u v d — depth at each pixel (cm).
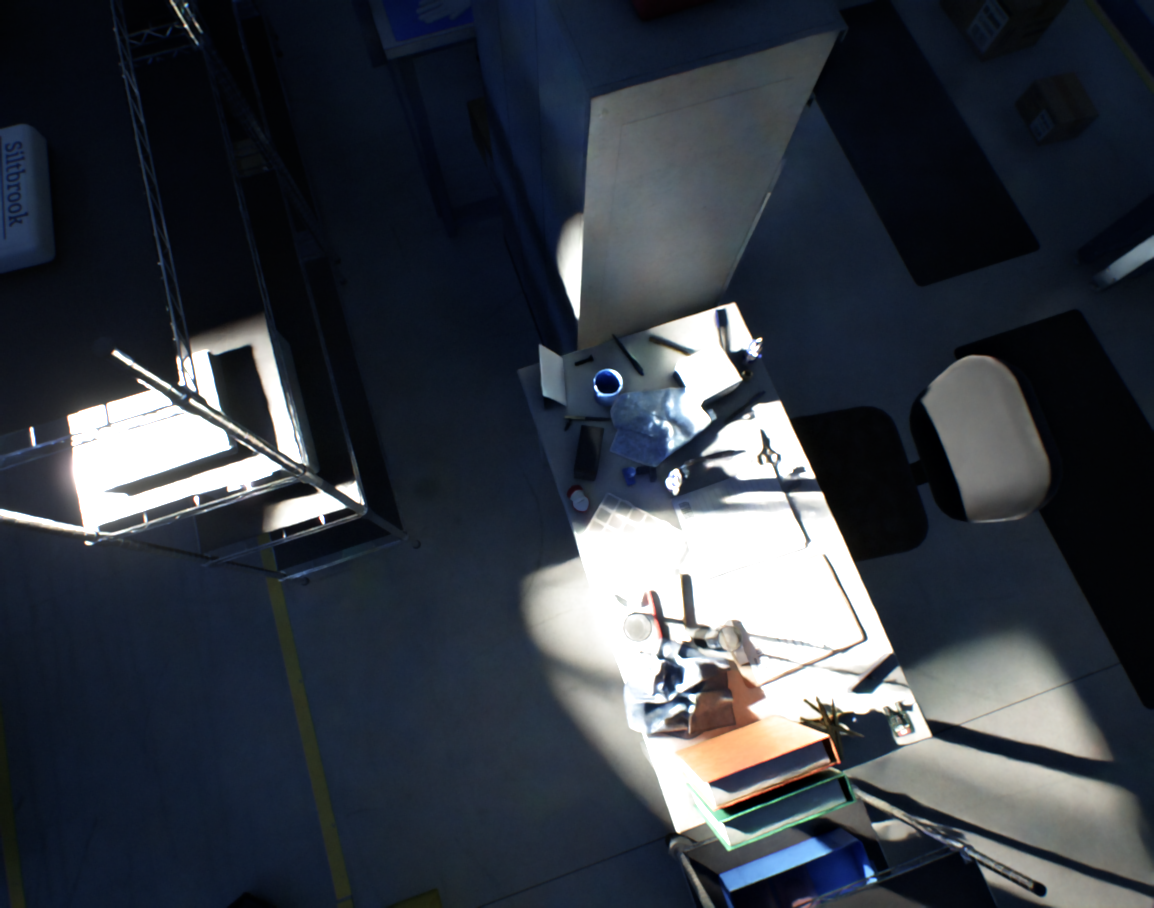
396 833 202.0
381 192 263.3
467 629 218.2
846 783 109.6
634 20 94.8
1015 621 218.6
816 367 242.9
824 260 254.9
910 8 288.3
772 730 127.4
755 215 137.6
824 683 141.1
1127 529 225.7
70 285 88.9
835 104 273.3
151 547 136.4
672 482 143.9
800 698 140.3
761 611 144.8
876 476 182.7
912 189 262.3
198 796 204.8
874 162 265.7
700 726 137.7
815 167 266.3
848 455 184.3
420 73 279.2
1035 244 255.7
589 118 95.0
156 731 209.9
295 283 179.1
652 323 172.6
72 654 216.2
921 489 230.6
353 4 167.5
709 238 139.7
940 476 171.2
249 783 205.8
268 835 201.9
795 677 141.5
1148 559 223.0
